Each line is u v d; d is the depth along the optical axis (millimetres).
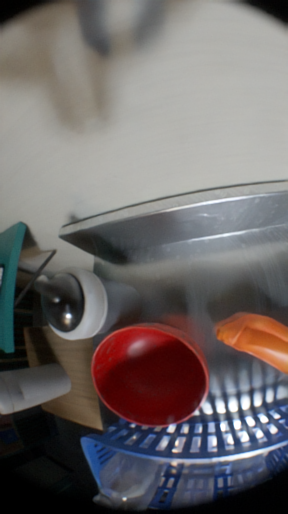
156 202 165
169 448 72
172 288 216
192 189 158
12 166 102
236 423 101
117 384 146
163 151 113
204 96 66
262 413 87
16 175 114
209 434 86
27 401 145
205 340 176
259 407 101
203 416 126
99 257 277
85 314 114
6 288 151
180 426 118
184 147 109
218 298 190
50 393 203
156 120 87
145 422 94
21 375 183
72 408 236
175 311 204
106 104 73
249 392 120
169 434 101
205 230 200
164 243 237
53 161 111
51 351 315
